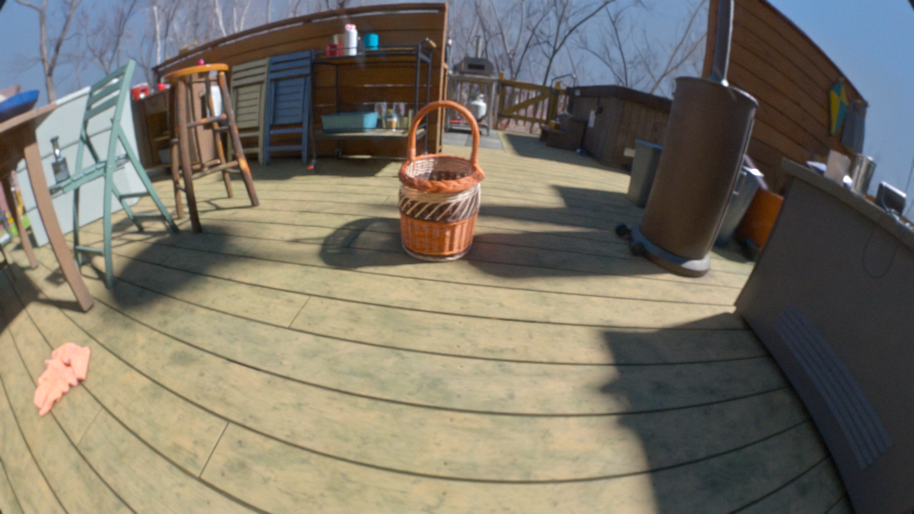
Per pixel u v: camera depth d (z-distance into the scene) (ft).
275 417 1.556
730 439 1.415
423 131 6.535
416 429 1.657
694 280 3.409
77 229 2.066
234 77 6.022
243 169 4.015
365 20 5.534
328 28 5.618
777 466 1.070
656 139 8.993
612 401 1.862
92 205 3.560
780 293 2.011
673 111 3.136
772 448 1.218
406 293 2.820
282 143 7.292
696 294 3.111
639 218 5.314
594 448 1.551
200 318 2.149
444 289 2.921
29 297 1.373
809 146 3.841
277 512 1.046
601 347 2.344
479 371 2.094
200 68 2.655
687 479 1.245
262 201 4.675
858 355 0.877
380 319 2.485
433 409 1.805
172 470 0.997
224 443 1.294
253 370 1.829
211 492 1.000
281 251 3.281
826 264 1.403
